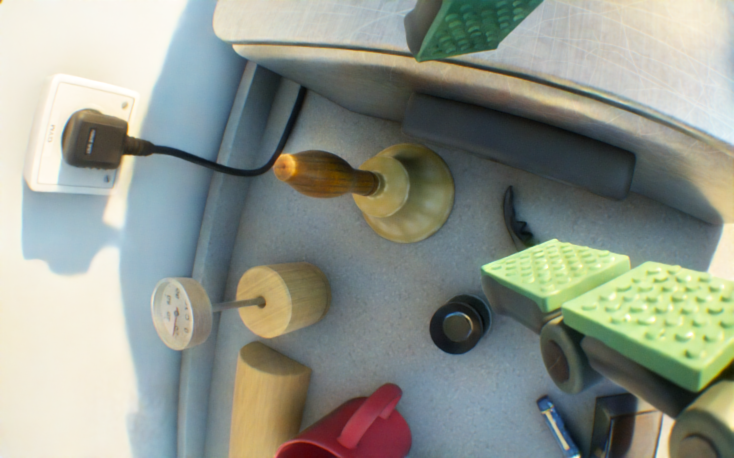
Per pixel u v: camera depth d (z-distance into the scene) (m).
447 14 0.070
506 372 0.294
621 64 0.112
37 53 0.173
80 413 0.287
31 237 0.218
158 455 0.406
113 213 0.291
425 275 0.323
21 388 0.217
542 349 0.074
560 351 0.065
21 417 0.215
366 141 0.344
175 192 0.350
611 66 0.114
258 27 0.180
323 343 0.364
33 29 0.160
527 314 0.078
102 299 0.300
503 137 0.178
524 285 0.080
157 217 0.339
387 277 0.337
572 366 0.062
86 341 0.289
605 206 0.262
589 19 0.116
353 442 0.256
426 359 0.322
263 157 0.392
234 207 0.391
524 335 0.289
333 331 0.359
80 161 0.197
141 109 0.283
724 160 0.107
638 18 0.107
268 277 0.312
